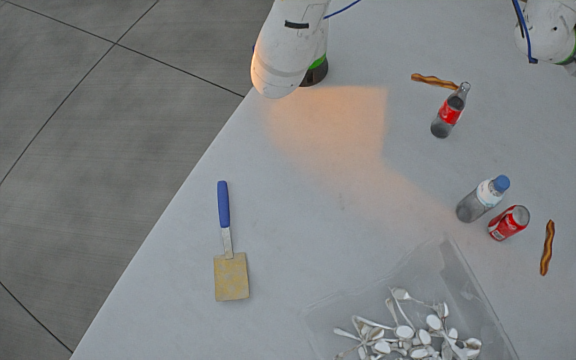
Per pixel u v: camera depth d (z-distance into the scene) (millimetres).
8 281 1495
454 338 717
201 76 1991
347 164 939
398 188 907
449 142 962
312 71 1008
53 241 1589
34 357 1342
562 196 881
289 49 684
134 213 1651
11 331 1387
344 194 904
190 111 1890
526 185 900
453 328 732
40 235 1602
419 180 915
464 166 929
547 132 972
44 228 1618
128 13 2264
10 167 1773
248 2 2255
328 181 920
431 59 1093
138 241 1591
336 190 909
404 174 924
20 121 1909
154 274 824
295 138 975
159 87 1968
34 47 2183
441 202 888
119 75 2021
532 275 793
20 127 1889
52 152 1807
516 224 738
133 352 743
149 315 782
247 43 2091
